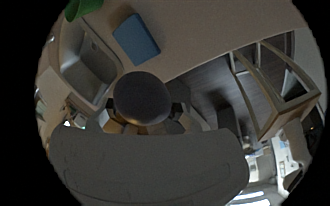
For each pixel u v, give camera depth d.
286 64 0.775
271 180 1.708
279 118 0.249
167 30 0.140
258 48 0.706
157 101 0.084
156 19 0.125
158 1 0.101
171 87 1.109
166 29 0.139
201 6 0.104
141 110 0.076
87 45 0.265
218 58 1.020
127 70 0.209
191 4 0.103
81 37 0.213
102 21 0.113
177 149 0.069
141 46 0.147
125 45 0.144
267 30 0.103
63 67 0.210
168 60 0.186
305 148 0.130
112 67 0.364
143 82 0.078
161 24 0.132
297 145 0.182
